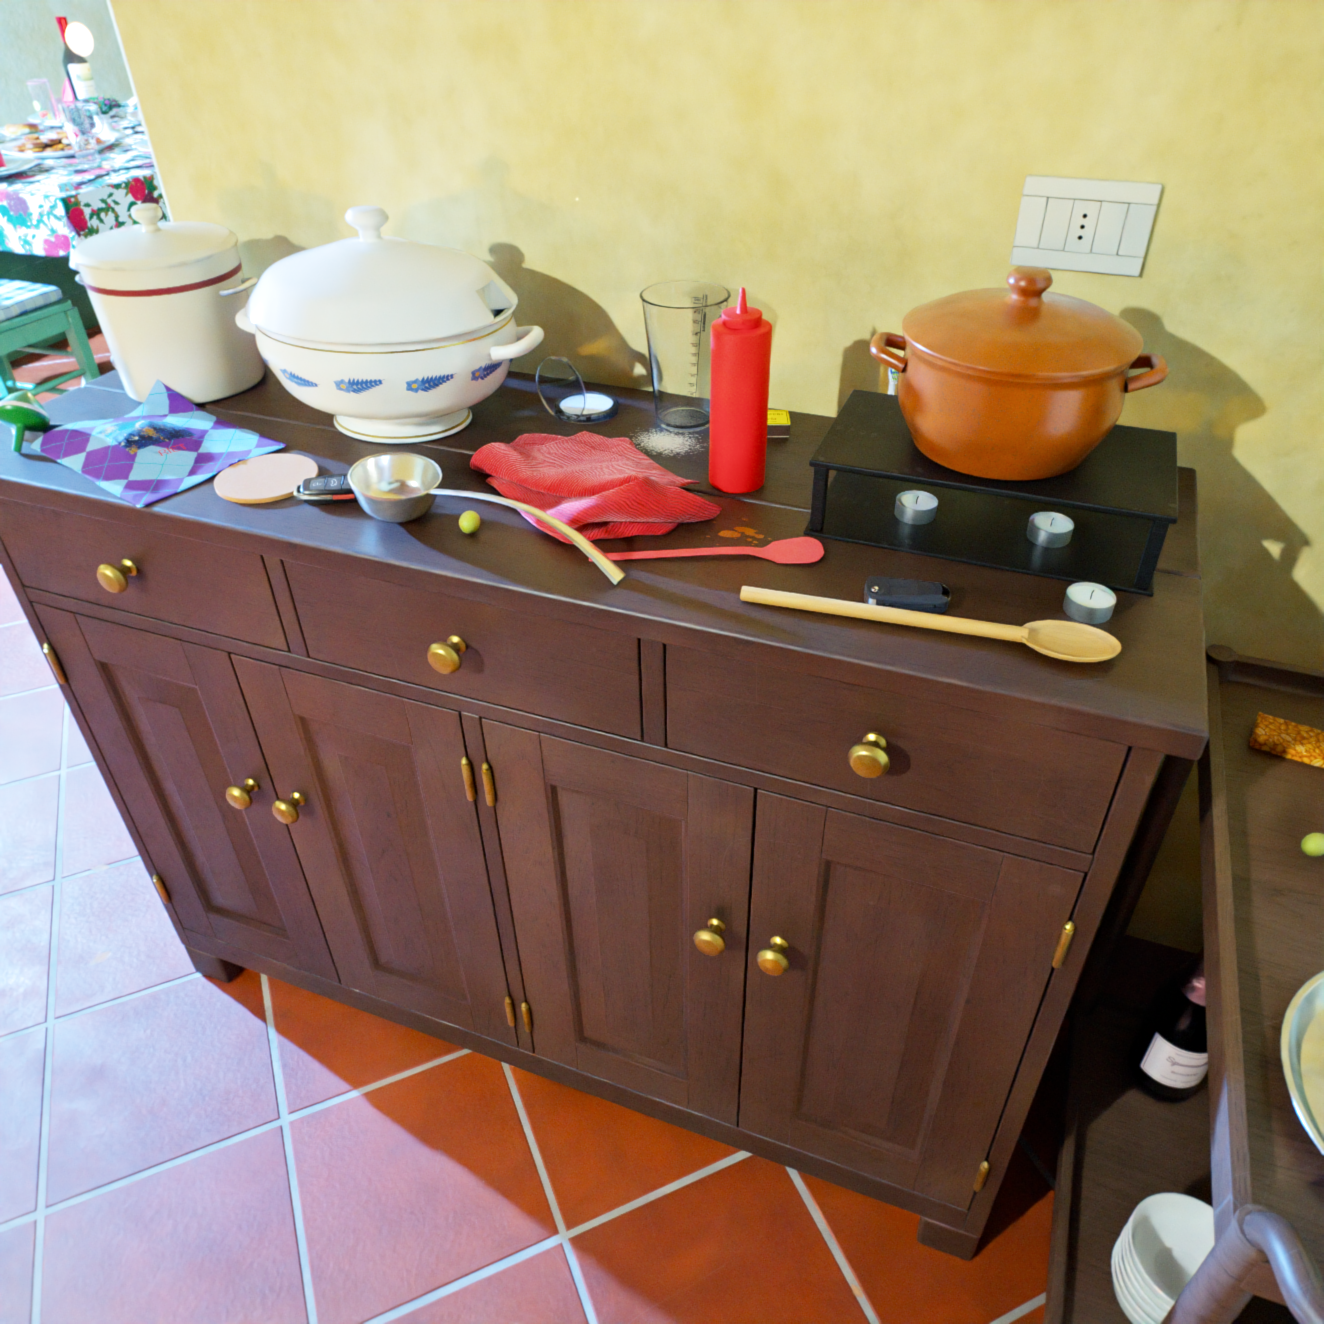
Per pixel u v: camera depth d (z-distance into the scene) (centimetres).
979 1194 117.8
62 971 163.4
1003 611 83.3
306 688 109.3
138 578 108.9
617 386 121.9
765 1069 119.1
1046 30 87.9
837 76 95.6
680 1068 127.4
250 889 140.4
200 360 115.8
